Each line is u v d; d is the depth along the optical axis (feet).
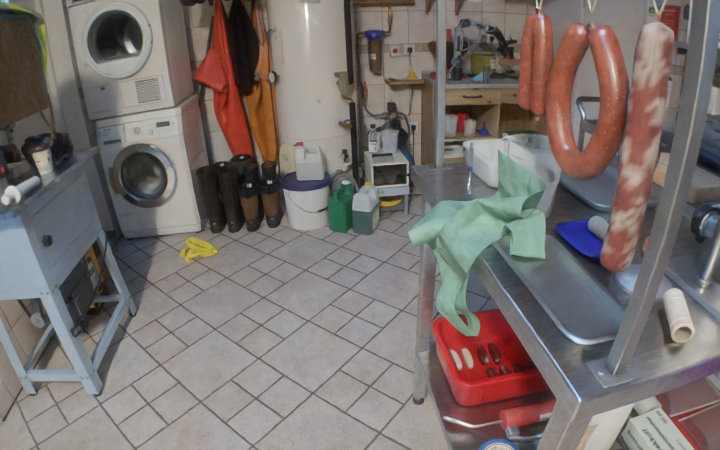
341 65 8.743
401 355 5.616
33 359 5.162
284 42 8.407
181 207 8.791
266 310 6.652
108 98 7.695
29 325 5.497
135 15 6.942
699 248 2.173
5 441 4.192
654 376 1.390
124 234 8.930
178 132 8.066
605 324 1.687
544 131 10.819
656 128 1.140
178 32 8.355
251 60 9.637
